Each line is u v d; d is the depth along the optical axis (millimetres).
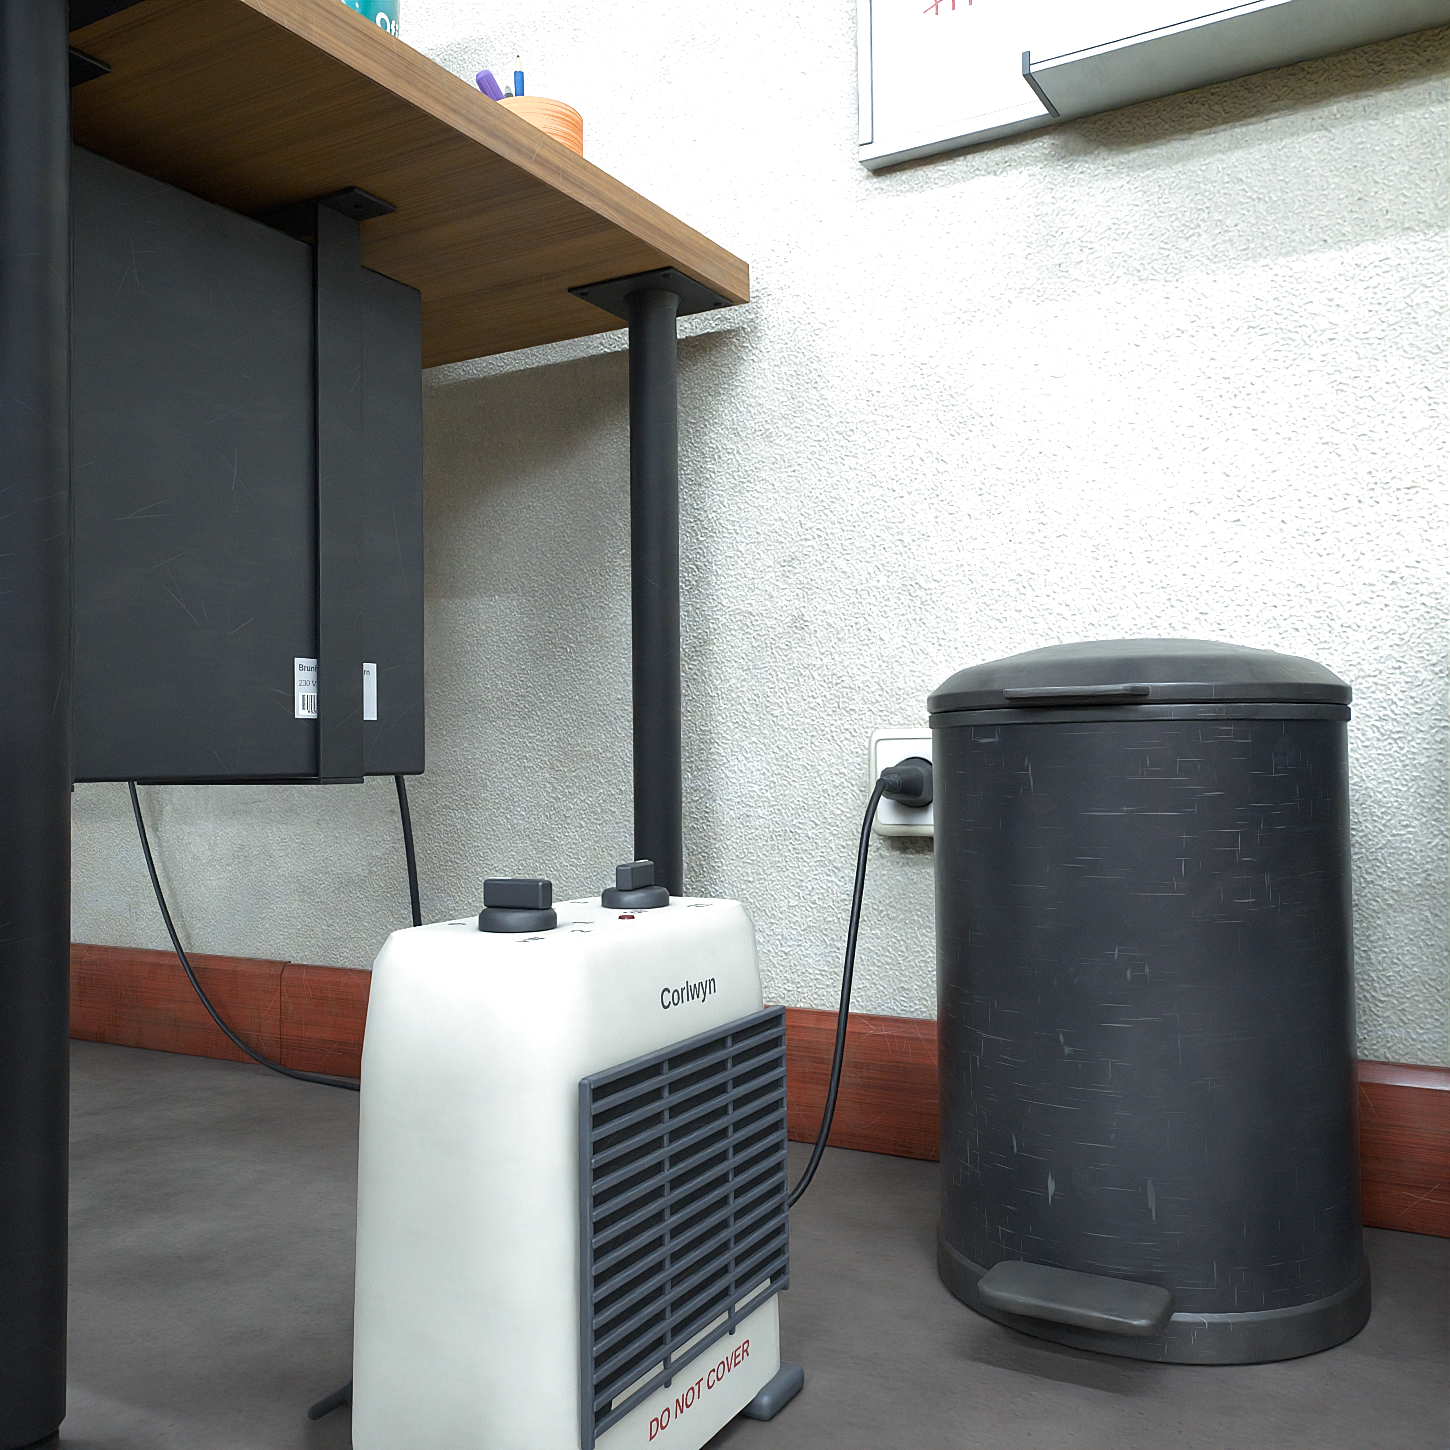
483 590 1334
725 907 686
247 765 872
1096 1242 731
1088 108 1021
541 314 1178
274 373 900
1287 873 733
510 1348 537
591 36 1282
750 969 690
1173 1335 715
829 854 1142
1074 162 1050
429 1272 552
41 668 634
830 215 1153
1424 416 927
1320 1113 739
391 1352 560
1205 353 999
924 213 1111
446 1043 553
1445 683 917
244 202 939
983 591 1079
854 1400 681
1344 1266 749
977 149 1089
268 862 1476
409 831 1039
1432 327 926
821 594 1150
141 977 1553
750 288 1191
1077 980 739
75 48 739
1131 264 1027
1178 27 918
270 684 890
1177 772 725
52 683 638
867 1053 1105
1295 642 964
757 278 1187
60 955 639
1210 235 999
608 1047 570
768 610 1175
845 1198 991
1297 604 964
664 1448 588
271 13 712
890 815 1065
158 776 815
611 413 1262
